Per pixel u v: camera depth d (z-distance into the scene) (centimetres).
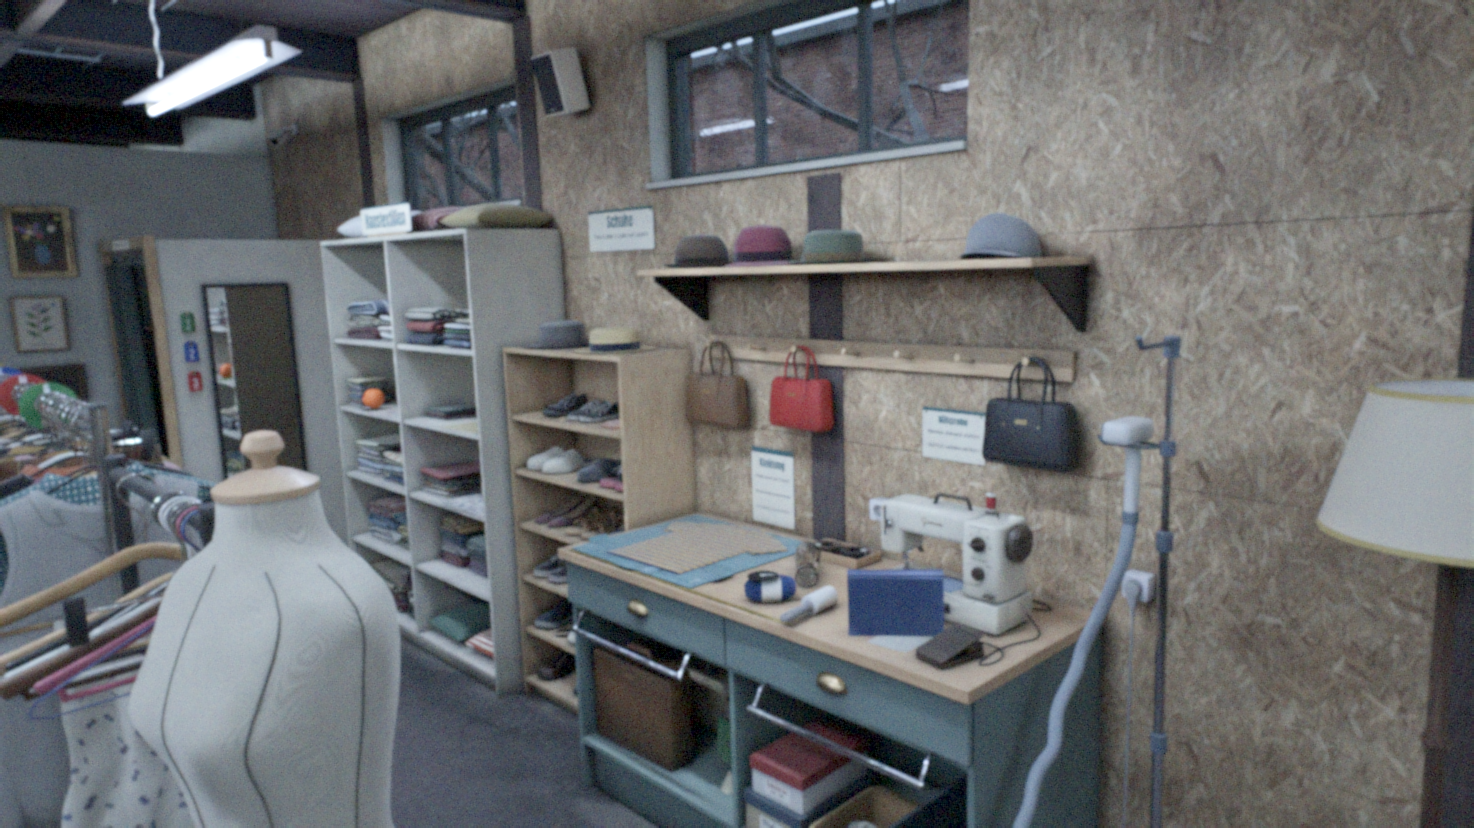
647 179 363.9
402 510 493.3
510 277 395.7
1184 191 223.8
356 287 500.5
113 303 585.1
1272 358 214.8
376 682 101.1
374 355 510.1
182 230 612.4
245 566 101.1
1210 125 218.2
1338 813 217.7
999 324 262.6
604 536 331.3
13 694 119.8
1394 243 196.4
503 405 398.7
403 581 490.3
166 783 156.9
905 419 289.7
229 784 97.2
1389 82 194.0
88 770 150.8
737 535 327.8
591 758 336.6
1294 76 205.4
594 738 332.1
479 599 482.8
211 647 98.5
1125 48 229.6
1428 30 188.8
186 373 527.7
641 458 345.9
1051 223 248.2
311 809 100.7
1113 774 255.4
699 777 304.8
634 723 318.0
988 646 230.7
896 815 273.5
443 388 459.1
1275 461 217.1
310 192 602.8
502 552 404.7
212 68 368.7
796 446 324.4
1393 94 193.7
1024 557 236.3
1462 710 198.1
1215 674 232.8
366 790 104.5
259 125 650.3
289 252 558.2
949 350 273.2
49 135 718.2
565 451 416.2
